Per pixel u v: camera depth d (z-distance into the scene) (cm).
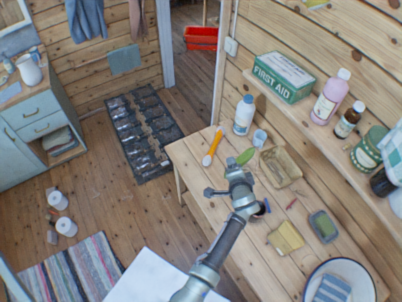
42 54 148.3
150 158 178.0
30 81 120.4
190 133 210.5
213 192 61.7
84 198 171.5
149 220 162.8
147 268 84.2
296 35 73.5
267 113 110.0
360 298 66.0
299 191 98.1
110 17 161.8
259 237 87.7
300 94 72.1
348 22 53.6
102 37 161.7
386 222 49.8
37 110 131.1
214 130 120.2
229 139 116.8
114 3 154.7
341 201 85.3
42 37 143.0
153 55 211.6
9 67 132.3
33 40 138.9
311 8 38.4
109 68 197.3
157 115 205.3
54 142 170.8
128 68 196.1
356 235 82.3
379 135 52.0
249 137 117.6
